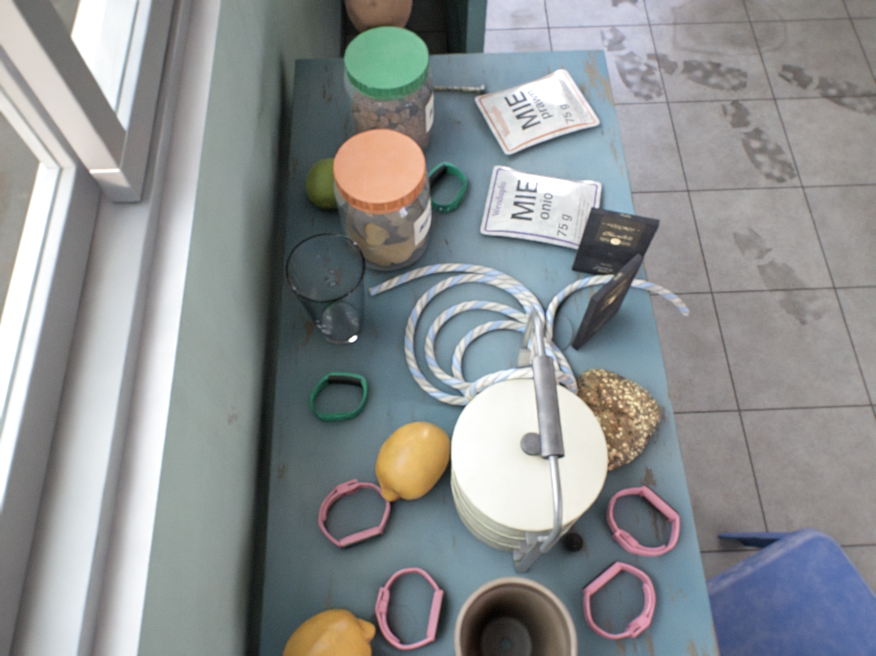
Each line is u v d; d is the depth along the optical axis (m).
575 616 0.769
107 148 0.571
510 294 0.938
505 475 0.661
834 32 2.131
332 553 0.798
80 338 0.580
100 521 0.518
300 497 0.825
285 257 0.963
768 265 1.787
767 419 1.614
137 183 0.629
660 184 1.894
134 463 0.557
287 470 0.838
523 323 0.920
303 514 0.816
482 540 0.782
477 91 1.079
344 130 1.057
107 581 0.520
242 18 0.873
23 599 0.494
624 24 2.147
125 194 0.623
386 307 0.930
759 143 1.952
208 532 0.668
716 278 1.771
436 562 0.793
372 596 0.778
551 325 0.897
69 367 0.569
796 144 1.950
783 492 1.543
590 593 0.764
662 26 2.143
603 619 0.768
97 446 0.541
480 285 0.944
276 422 0.863
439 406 0.872
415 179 0.832
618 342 0.908
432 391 0.869
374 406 0.872
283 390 0.881
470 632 0.712
